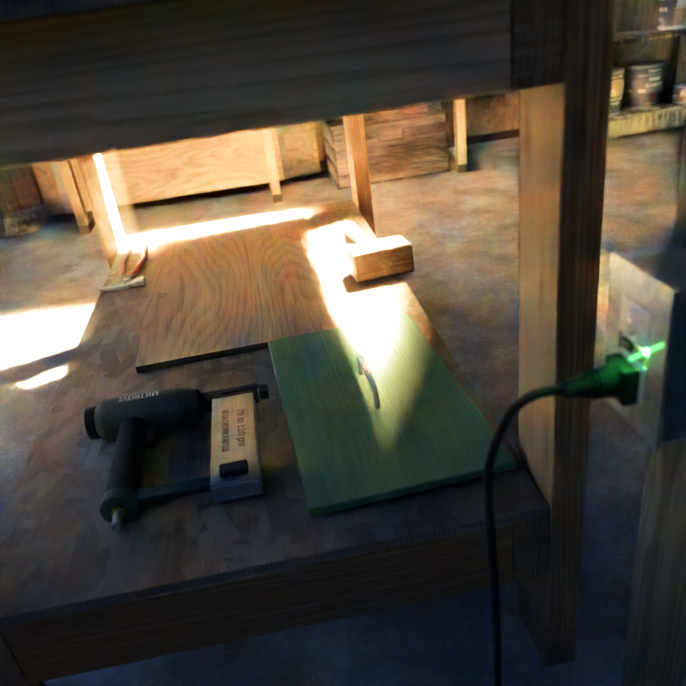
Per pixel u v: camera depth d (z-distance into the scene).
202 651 0.899
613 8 0.480
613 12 0.481
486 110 3.266
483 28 0.473
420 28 0.467
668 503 0.534
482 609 0.903
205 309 1.228
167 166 2.926
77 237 2.736
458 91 0.490
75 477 0.840
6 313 2.084
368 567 0.695
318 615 0.717
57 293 2.186
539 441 0.693
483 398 1.347
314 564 0.682
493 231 2.194
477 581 0.730
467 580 0.727
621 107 3.073
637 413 0.461
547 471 0.686
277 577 0.683
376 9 0.457
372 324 1.062
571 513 0.704
